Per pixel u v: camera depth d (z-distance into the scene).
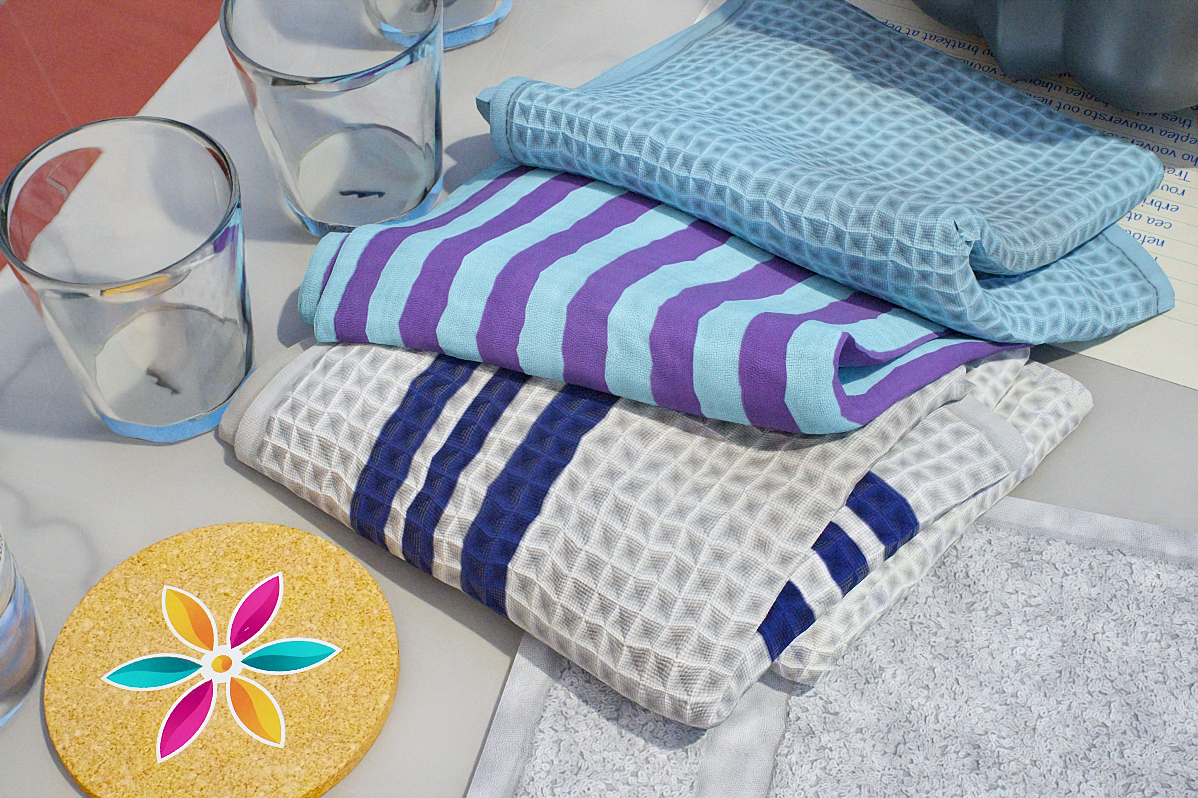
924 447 0.535
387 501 0.538
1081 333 0.579
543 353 0.529
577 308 0.526
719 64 0.651
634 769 0.505
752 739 0.509
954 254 0.529
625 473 0.516
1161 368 0.589
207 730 0.515
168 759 0.510
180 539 0.554
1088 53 0.617
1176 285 0.610
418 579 0.550
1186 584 0.535
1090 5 0.599
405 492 0.536
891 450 0.533
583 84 0.668
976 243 0.543
